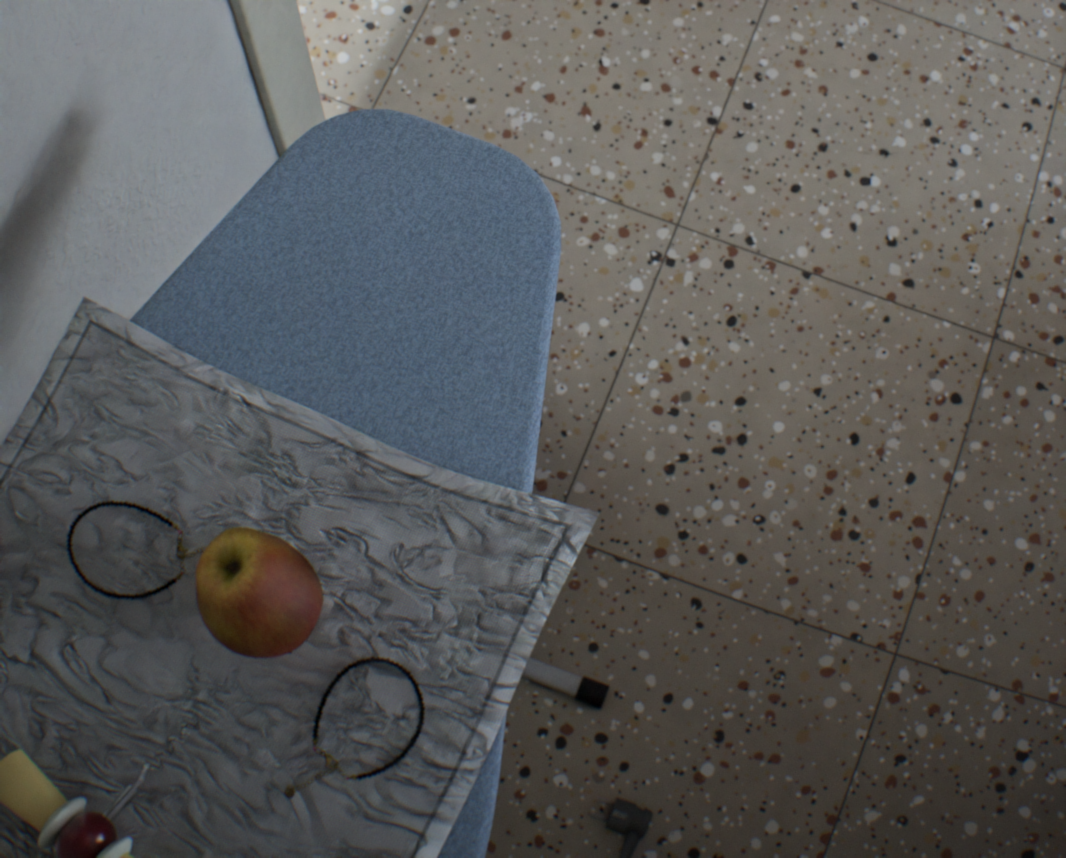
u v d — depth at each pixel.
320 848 0.651
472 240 0.813
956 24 1.949
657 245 1.776
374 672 0.697
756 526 1.617
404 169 0.831
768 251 1.779
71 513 0.724
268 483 0.740
